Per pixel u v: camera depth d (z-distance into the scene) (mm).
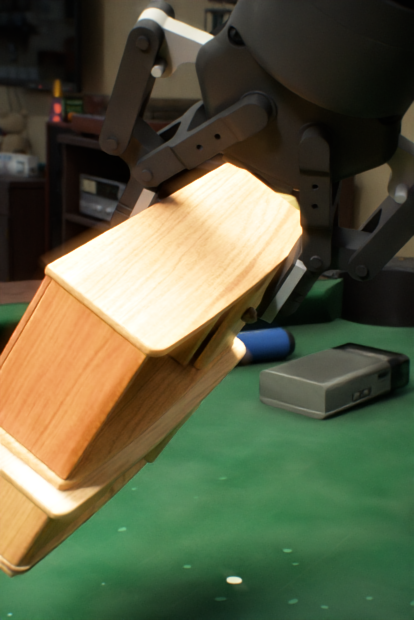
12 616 594
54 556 665
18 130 5366
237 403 973
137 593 622
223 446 862
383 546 693
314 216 463
